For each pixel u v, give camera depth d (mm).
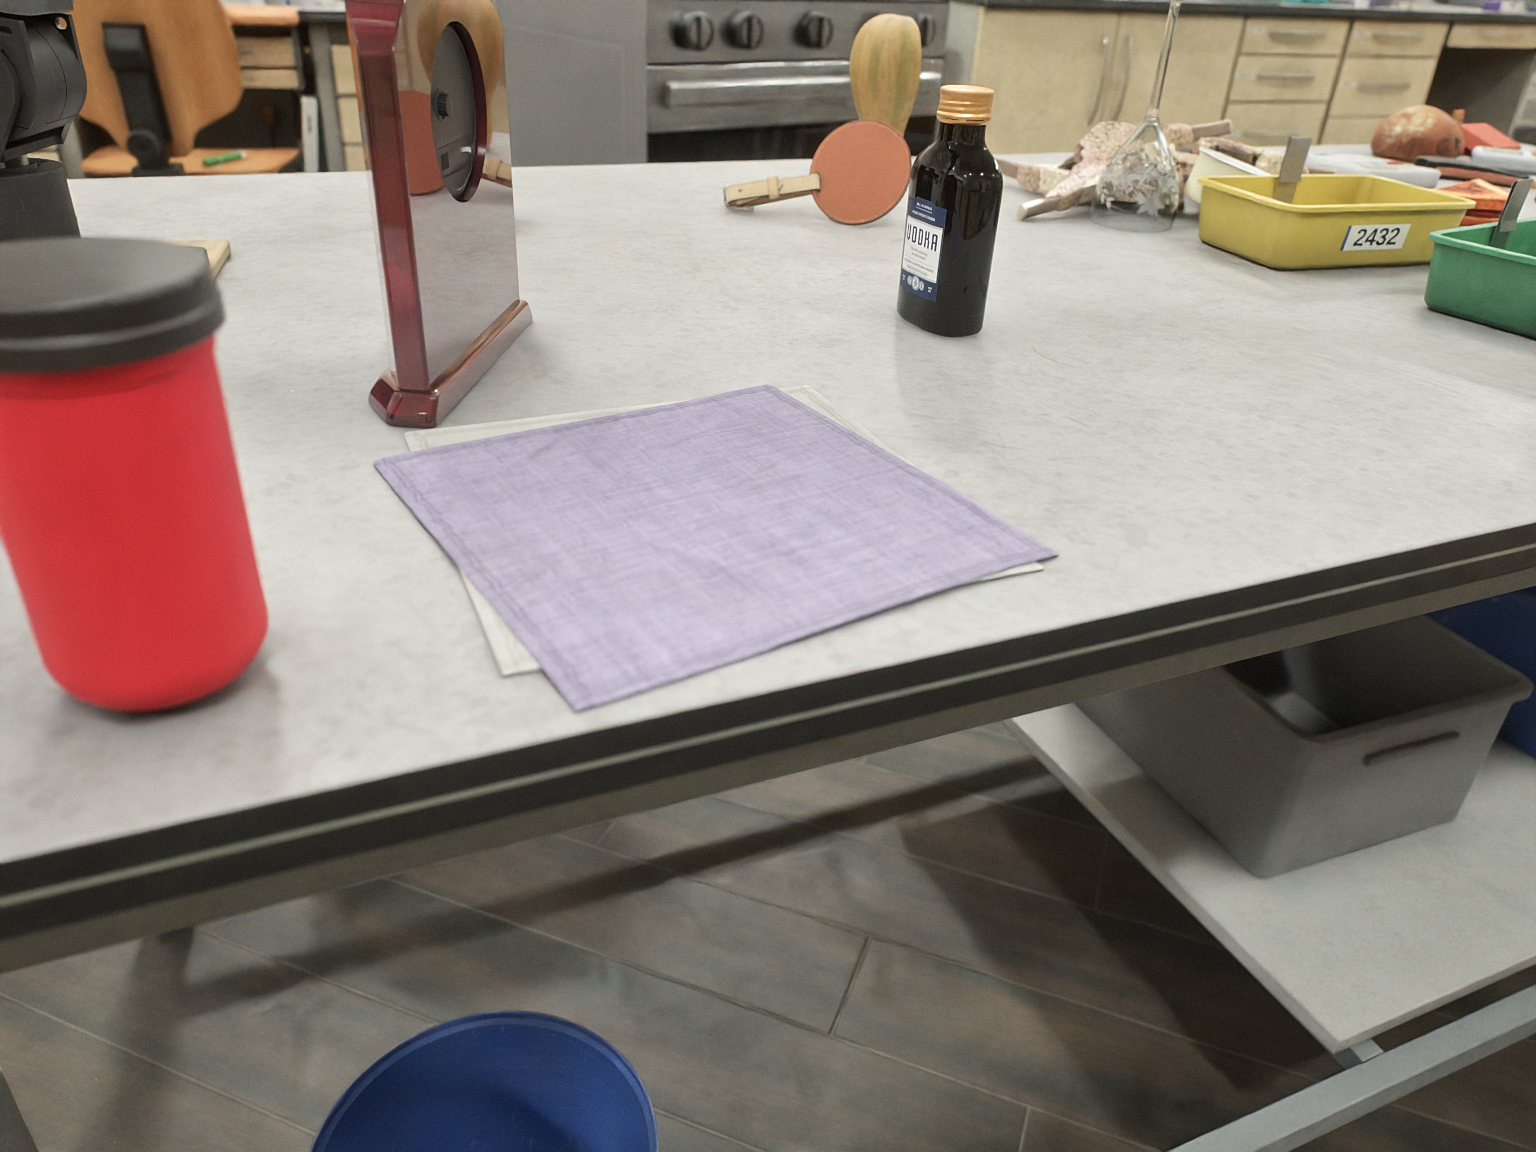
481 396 570
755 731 366
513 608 390
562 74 2212
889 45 1059
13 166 637
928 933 1319
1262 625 453
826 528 454
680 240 879
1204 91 3641
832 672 370
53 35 622
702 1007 1212
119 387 277
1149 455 544
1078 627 407
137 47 2110
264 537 431
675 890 1359
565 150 2283
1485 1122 1136
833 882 1383
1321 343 720
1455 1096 1161
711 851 1419
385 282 507
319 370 591
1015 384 624
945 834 1467
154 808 299
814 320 711
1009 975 1270
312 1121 1077
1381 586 475
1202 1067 1177
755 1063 1155
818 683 367
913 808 1508
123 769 312
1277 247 874
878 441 538
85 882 294
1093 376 642
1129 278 842
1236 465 538
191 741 324
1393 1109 1144
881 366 640
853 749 466
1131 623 418
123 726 328
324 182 1005
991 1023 1212
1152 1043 1200
